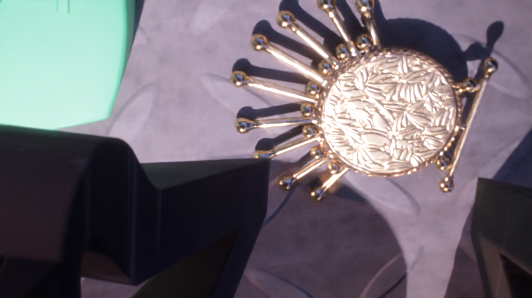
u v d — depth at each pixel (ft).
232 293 0.403
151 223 0.275
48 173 0.218
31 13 0.587
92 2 0.584
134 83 0.675
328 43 0.661
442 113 0.668
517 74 0.678
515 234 0.366
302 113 0.670
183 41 0.657
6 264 0.208
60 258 0.212
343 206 0.741
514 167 0.724
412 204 0.742
